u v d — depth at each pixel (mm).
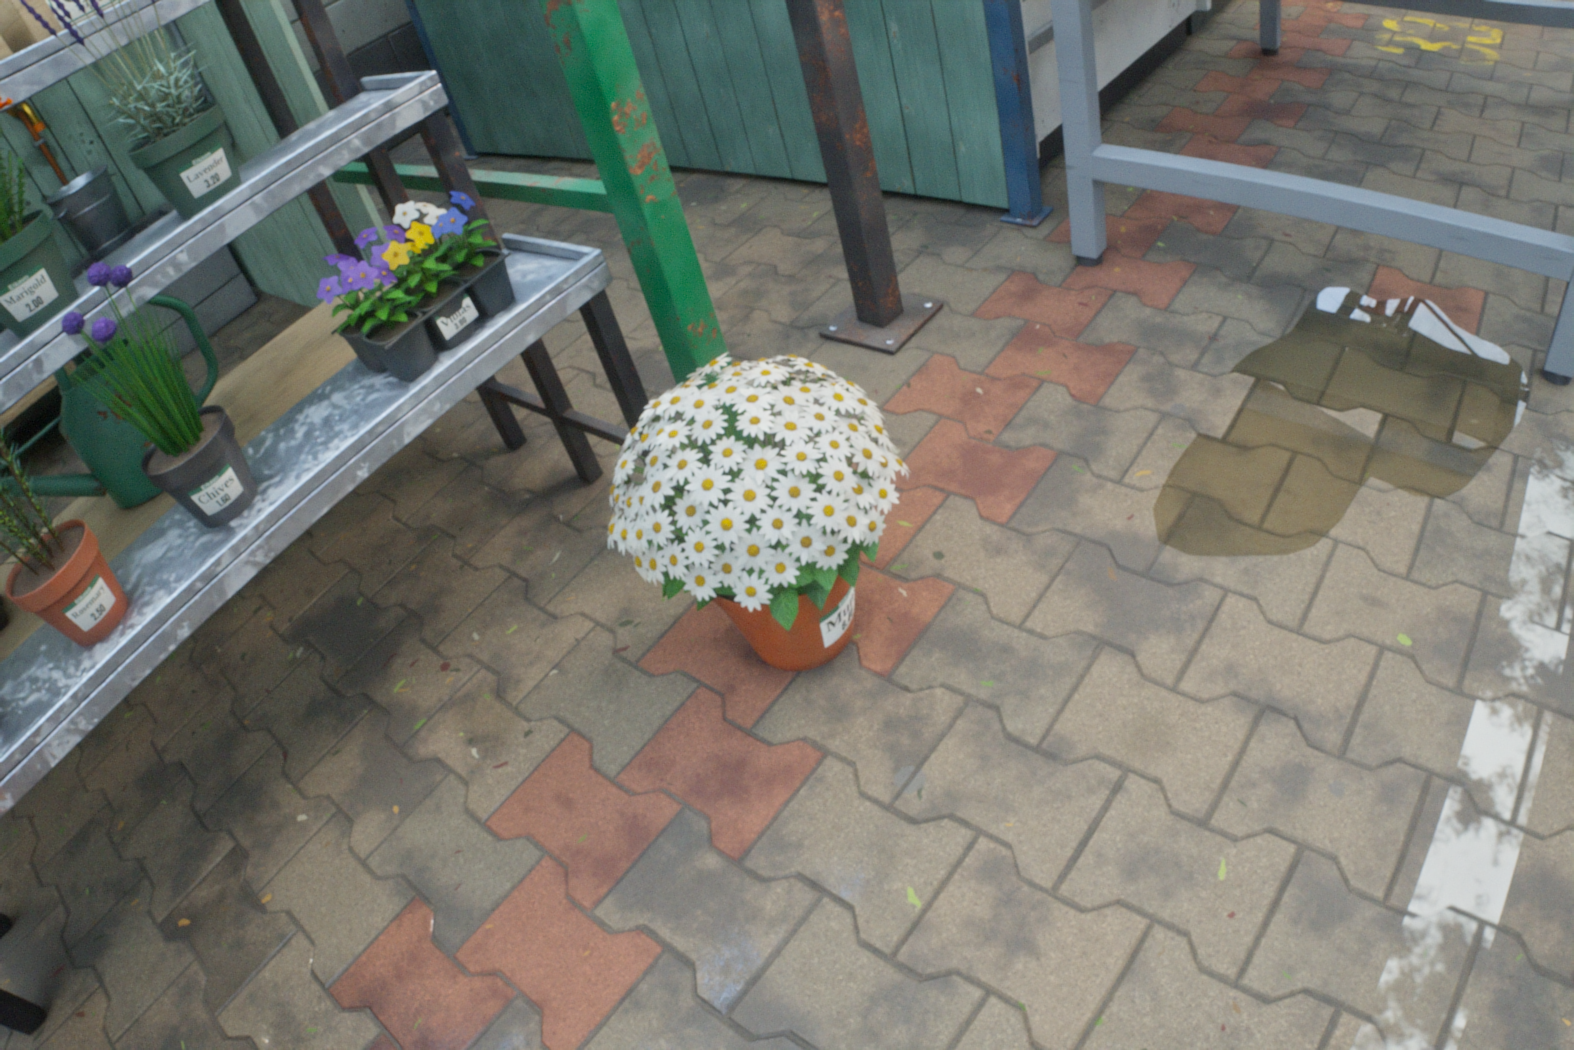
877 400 1515
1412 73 2057
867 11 1702
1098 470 1299
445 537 1512
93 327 739
